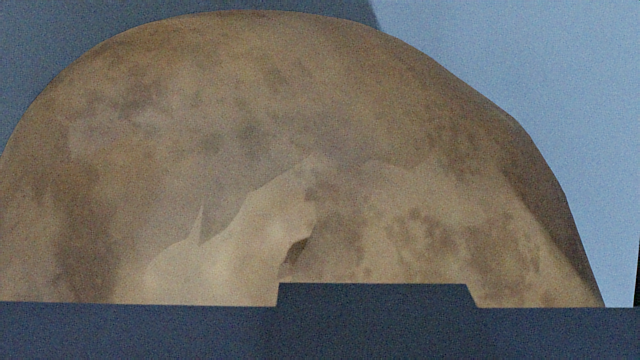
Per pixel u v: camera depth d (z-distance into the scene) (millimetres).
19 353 60
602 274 169
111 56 129
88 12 165
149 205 116
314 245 114
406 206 115
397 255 113
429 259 114
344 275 113
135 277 114
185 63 124
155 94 123
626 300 170
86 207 120
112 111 125
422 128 120
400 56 128
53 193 124
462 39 165
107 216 118
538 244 119
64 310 65
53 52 166
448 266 114
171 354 59
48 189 125
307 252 115
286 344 53
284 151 116
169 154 119
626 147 167
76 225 119
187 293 113
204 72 123
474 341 52
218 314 63
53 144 128
